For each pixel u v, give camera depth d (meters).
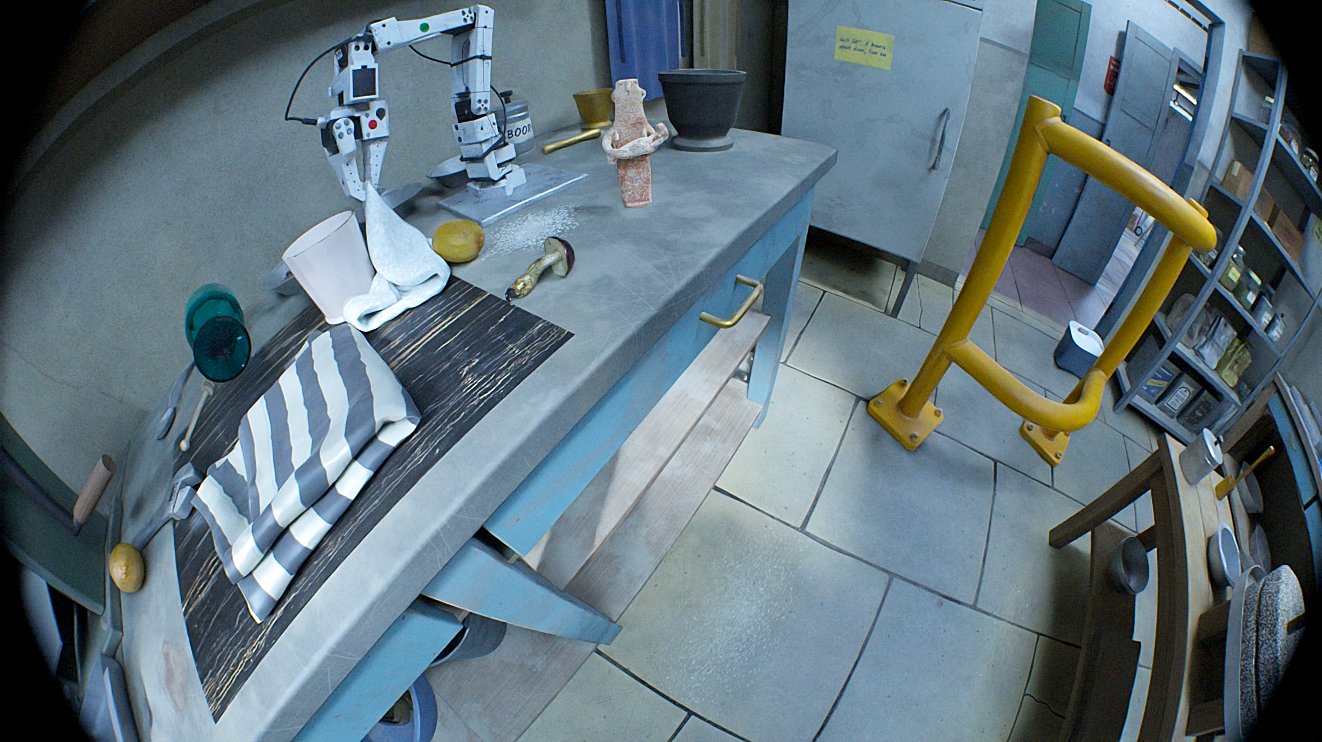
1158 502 0.368
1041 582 0.698
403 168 0.531
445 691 0.569
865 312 1.570
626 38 0.721
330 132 0.216
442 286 0.302
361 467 0.173
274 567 0.119
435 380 0.234
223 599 0.106
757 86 1.465
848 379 1.314
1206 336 0.550
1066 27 0.849
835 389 1.285
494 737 0.510
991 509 0.908
